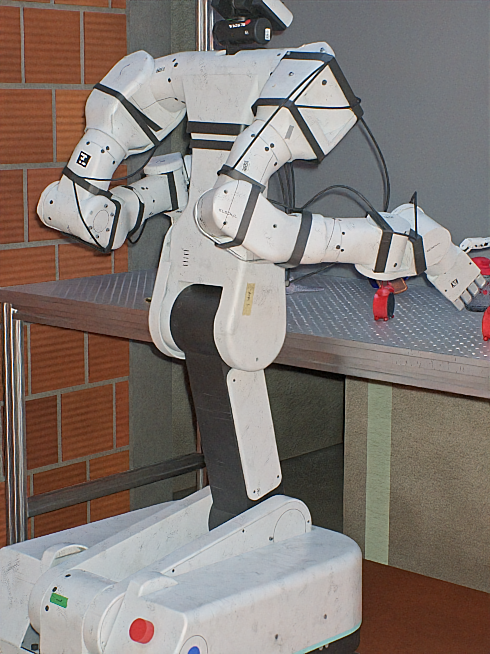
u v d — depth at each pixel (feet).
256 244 7.367
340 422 16.119
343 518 12.147
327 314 9.648
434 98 10.861
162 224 13.023
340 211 11.607
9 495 11.151
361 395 11.850
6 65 11.500
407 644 10.156
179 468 12.563
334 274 11.729
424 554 11.610
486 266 9.740
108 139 8.540
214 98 8.199
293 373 15.354
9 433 11.077
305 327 9.091
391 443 11.699
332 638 8.225
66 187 8.573
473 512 11.233
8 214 11.704
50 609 7.859
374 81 11.220
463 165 10.759
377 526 11.906
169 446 13.441
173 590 7.702
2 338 10.962
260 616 7.735
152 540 8.510
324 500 13.987
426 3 10.806
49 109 11.905
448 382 8.238
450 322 9.328
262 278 8.137
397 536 11.776
